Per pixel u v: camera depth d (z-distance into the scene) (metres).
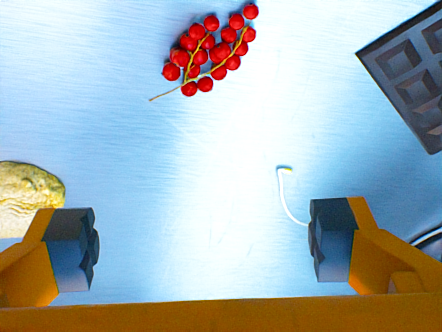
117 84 0.296
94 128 0.321
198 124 0.332
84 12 0.257
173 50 0.277
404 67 0.308
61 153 0.334
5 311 0.101
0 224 0.339
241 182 0.388
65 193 0.367
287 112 0.335
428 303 0.098
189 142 0.344
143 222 0.411
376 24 0.290
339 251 0.136
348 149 0.376
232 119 0.333
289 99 0.326
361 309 0.097
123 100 0.306
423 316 0.095
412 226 0.482
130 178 0.365
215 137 0.344
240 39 0.274
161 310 0.099
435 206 0.459
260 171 0.381
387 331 0.092
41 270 0.134
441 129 0.362
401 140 0.377
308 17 0.279
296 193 0.411
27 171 0.334
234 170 0.375
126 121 0.320
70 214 0.142
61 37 0.266
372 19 0.287
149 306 0.101
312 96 0.327
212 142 0.347
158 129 0.330
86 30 0.265
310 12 0.277
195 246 0.453
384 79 0.318
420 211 0.462
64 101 0.300
